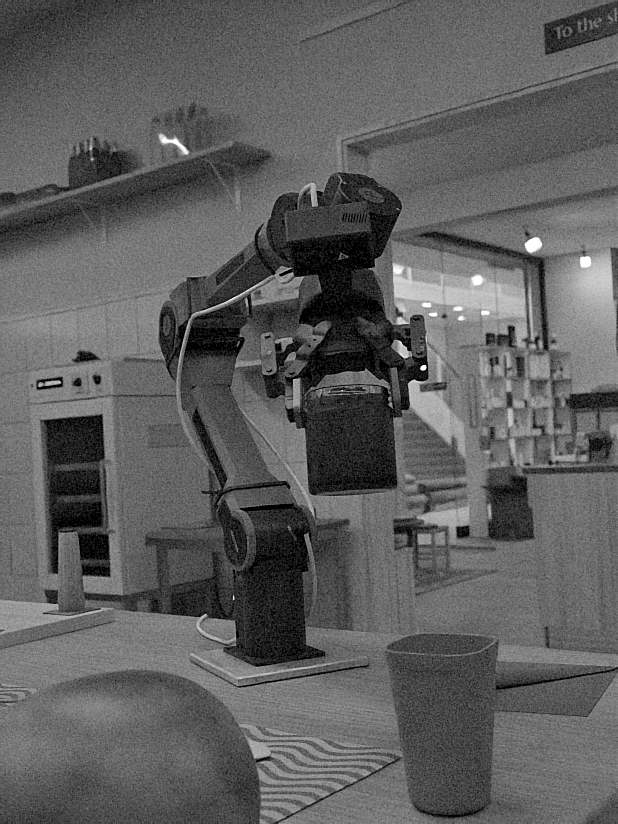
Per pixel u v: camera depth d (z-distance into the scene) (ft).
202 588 13.855
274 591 3.351
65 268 15.590
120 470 12.230
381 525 12.325
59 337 15.705
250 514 3.385
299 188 12.701
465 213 27.366
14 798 1.483
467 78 11.200
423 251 37.898
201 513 13.268
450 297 71.141
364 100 12.066
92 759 1.493
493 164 26.106
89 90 15.180
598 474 15.777
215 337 3.854
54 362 15.789
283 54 12.832
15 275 16.382
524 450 37.144
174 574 12.820
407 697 1.991
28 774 1.496
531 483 16.485
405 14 11.691
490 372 35.310
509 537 33.481
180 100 13.987
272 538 3.358
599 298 39.426
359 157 12.432
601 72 10.235
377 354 2.621
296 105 12.712
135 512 12.369
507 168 26.572
